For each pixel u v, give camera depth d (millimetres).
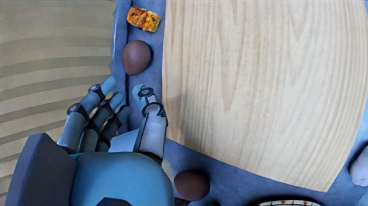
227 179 216
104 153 54
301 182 130
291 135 137
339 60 87
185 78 216
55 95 196
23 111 137
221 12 159
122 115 139
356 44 64
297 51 117
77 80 229
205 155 236
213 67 184
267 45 137
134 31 292
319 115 113
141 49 227
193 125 224
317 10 88
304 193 135
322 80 105
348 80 83
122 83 310
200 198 199
